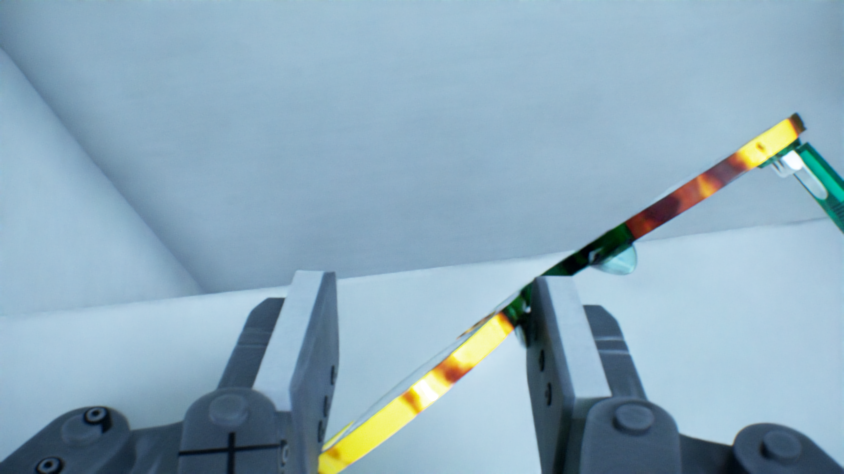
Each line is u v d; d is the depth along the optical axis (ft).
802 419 0.651
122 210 1.828
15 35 1.279
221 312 0.751
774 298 0.711
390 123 1.685
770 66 1.610
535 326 0.404
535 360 0.406
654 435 0.283
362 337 0.728
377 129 1.701
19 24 1.256
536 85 1.610
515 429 0.673
